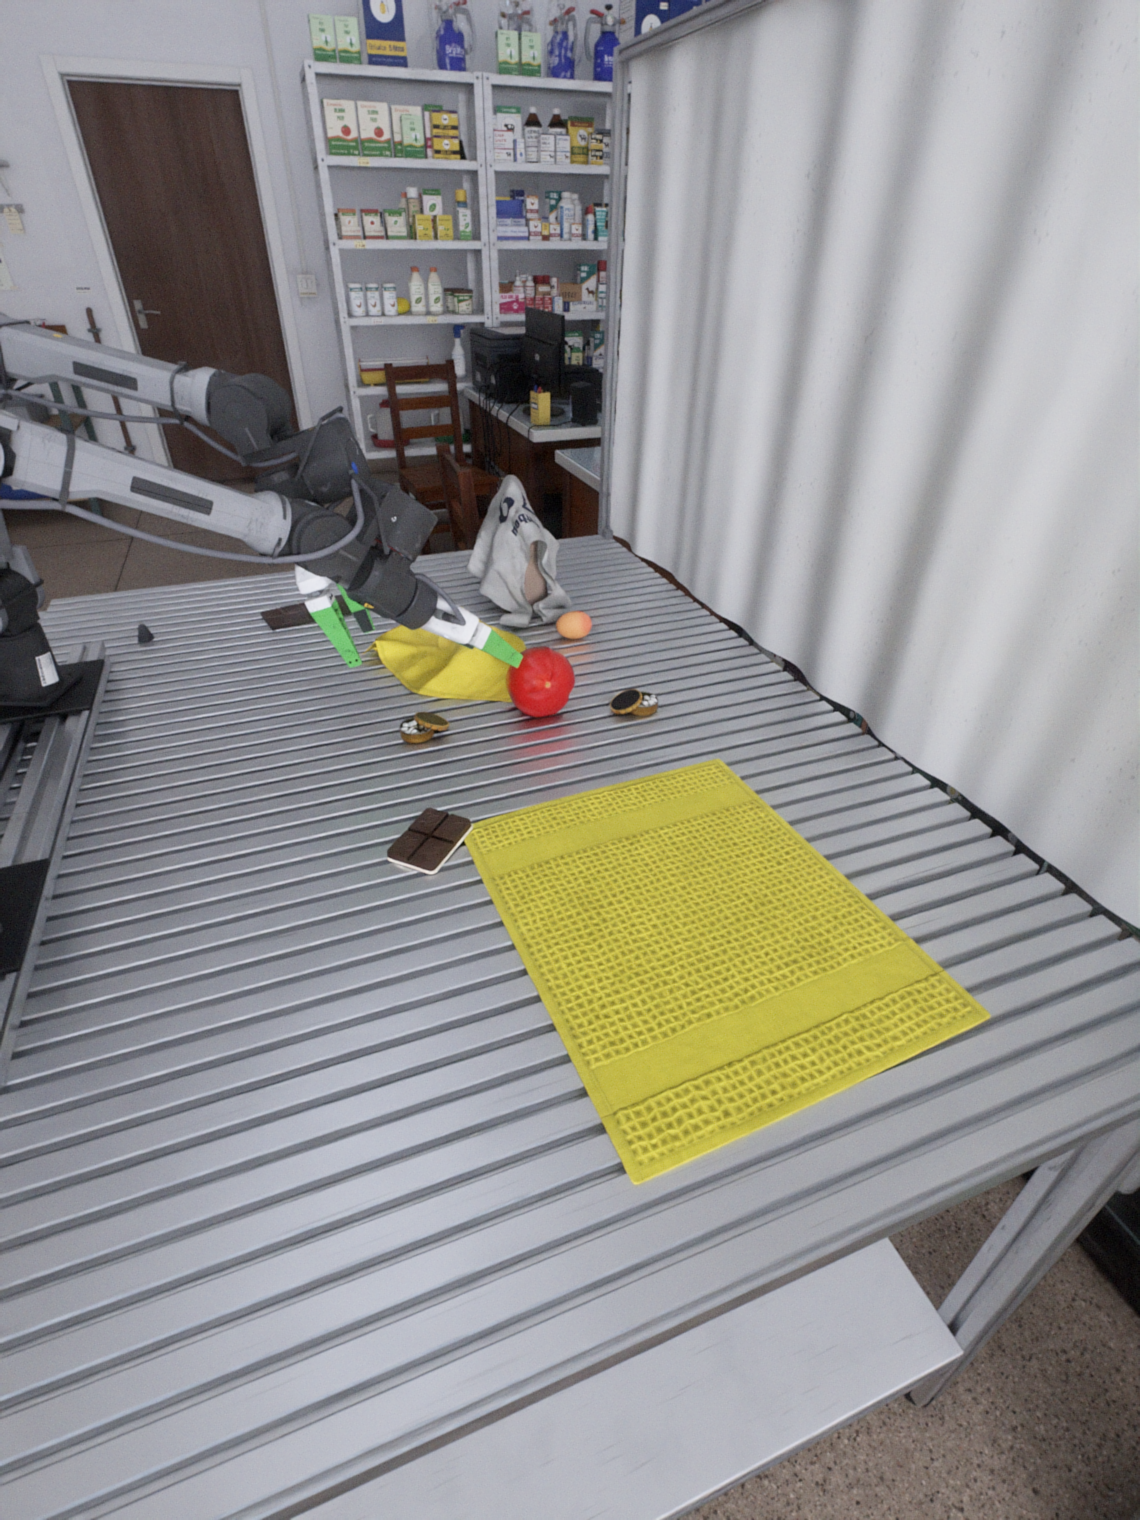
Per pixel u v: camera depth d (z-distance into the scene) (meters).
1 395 0.744
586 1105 0.558
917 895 0.739
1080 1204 0.740
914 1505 1.005
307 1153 0.528
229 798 0.861
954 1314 0.956
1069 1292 1.210
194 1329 0.447
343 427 0.775
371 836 0.808
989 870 0.769
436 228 3.577
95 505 4.414
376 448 4.055
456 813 0.841
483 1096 0.563
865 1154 0.529
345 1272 0.473
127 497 0.573
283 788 0.877
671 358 1.297
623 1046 0.596
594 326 5.411
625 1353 0.451
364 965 0.664
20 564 0.908
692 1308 0.462
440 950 0.679
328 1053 0.592
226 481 5.206
